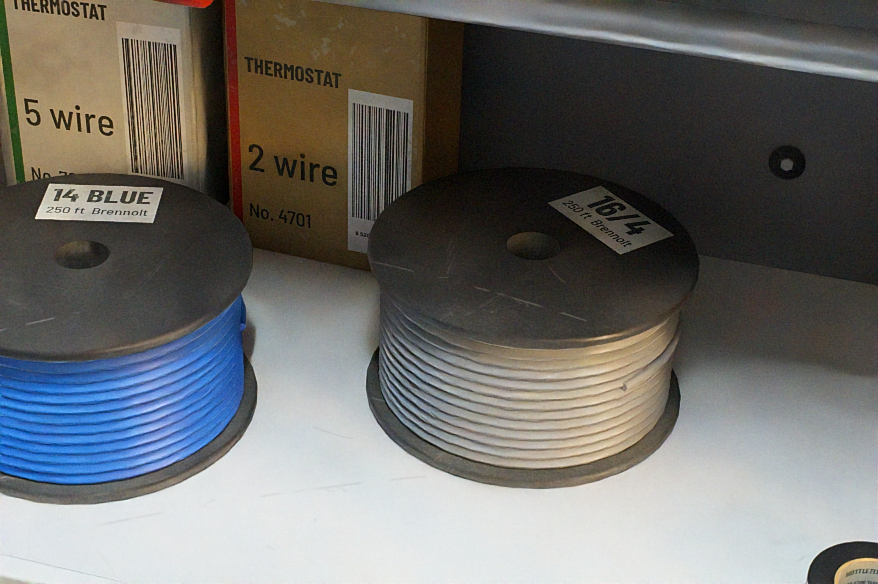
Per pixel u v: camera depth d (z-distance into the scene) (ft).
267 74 3.055
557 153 3.365
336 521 2.608
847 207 3.252
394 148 3.048
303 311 3.097
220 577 2.493
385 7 2.383
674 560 2.558
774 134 3.213
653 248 2.760
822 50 2.234
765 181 3.271
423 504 2.649
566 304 2.610
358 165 3.093
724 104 3.209
